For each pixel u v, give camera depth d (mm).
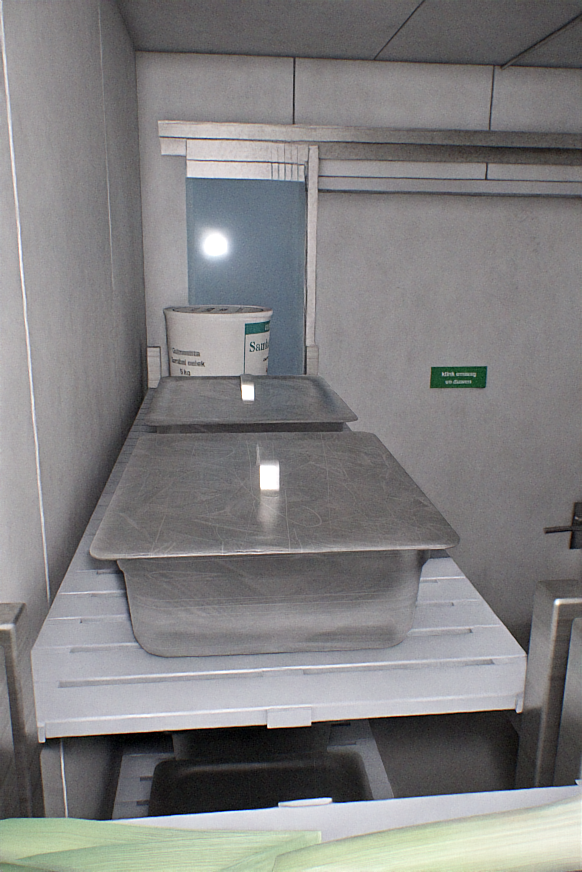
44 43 699
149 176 1650
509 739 2277
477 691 499
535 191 1752
